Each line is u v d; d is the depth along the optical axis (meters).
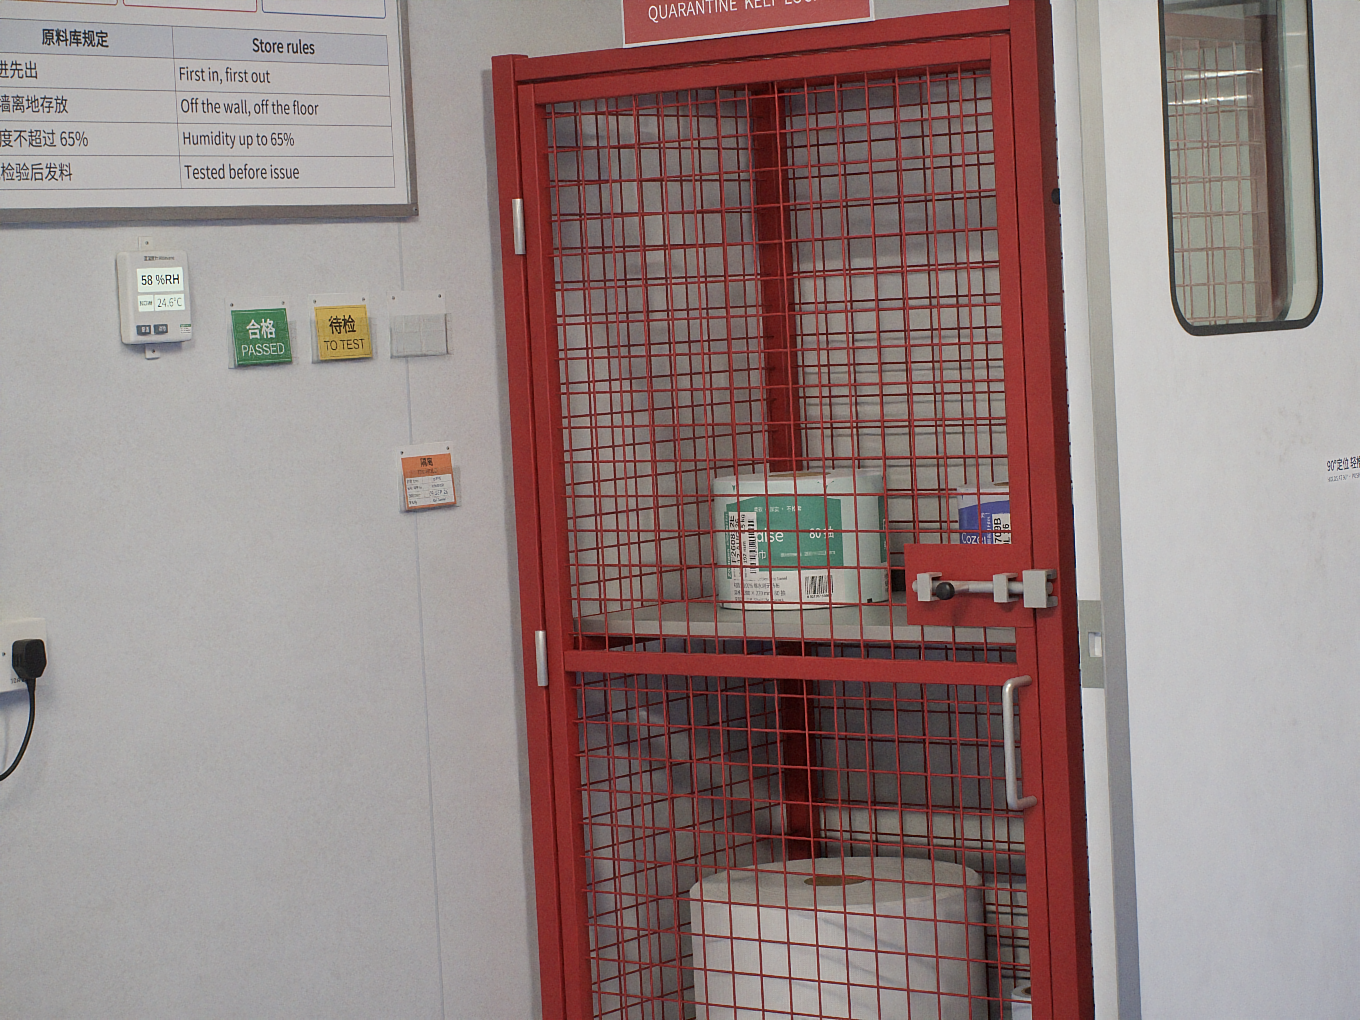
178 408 4.506
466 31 4.960
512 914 5.037
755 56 4.675
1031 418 4.438
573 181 5.069
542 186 4.934
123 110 4.415
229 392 4.580
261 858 4.626
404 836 4.852
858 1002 4.916
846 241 5.428
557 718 4.982
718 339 5.348
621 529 5.241
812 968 4.917
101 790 4.397
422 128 4.885
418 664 4.876
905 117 5.340
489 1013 4.995
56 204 4.325
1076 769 4.463
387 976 4.823
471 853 4.965
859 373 5.433
